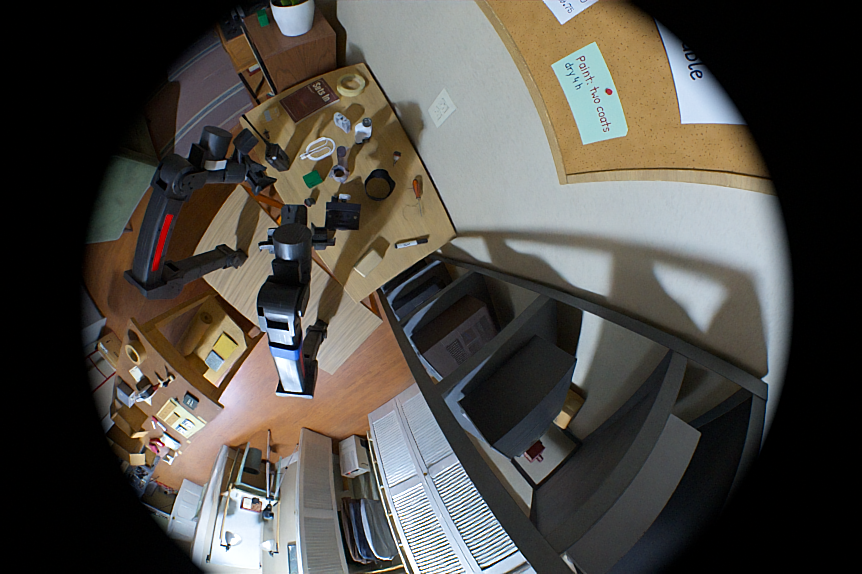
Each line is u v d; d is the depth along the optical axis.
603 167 0.165
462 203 0.578
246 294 0.492
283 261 0.204
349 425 1.836
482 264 0.741
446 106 0.305
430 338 0.619
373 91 0.374
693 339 0.132
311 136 0.367
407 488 1.037
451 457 1.165
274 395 1.292
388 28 0.155
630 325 0.240
